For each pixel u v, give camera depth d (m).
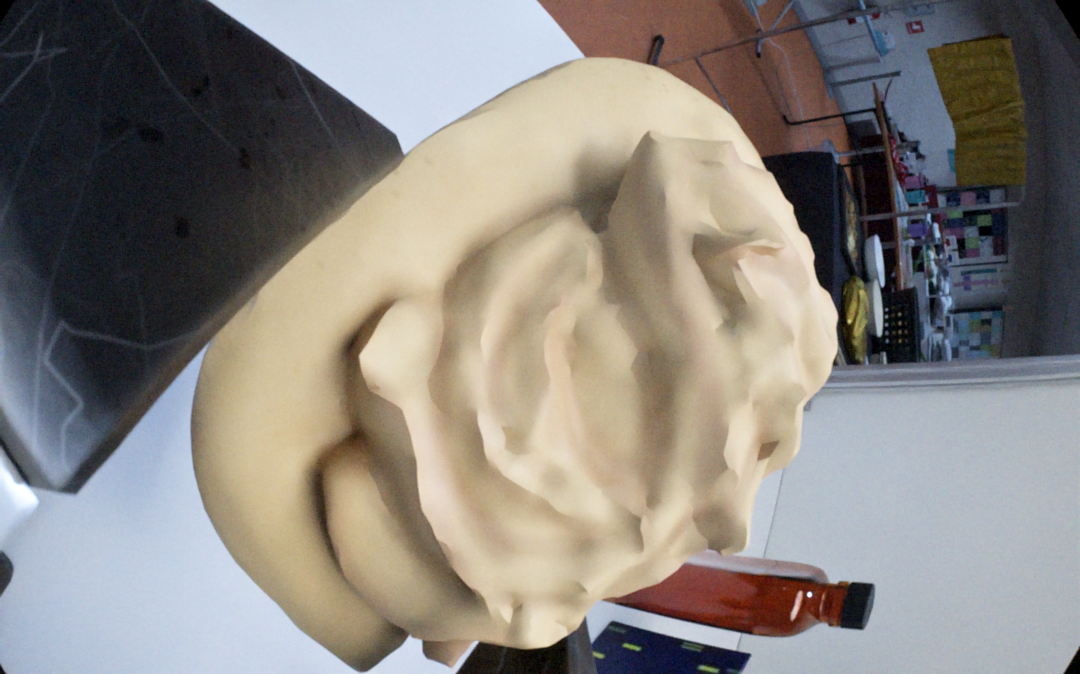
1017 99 1.289
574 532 0.073
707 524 0.074
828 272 1.064
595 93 0.080
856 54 4.729
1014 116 1.339
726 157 0.072
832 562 0.608
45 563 0.146
